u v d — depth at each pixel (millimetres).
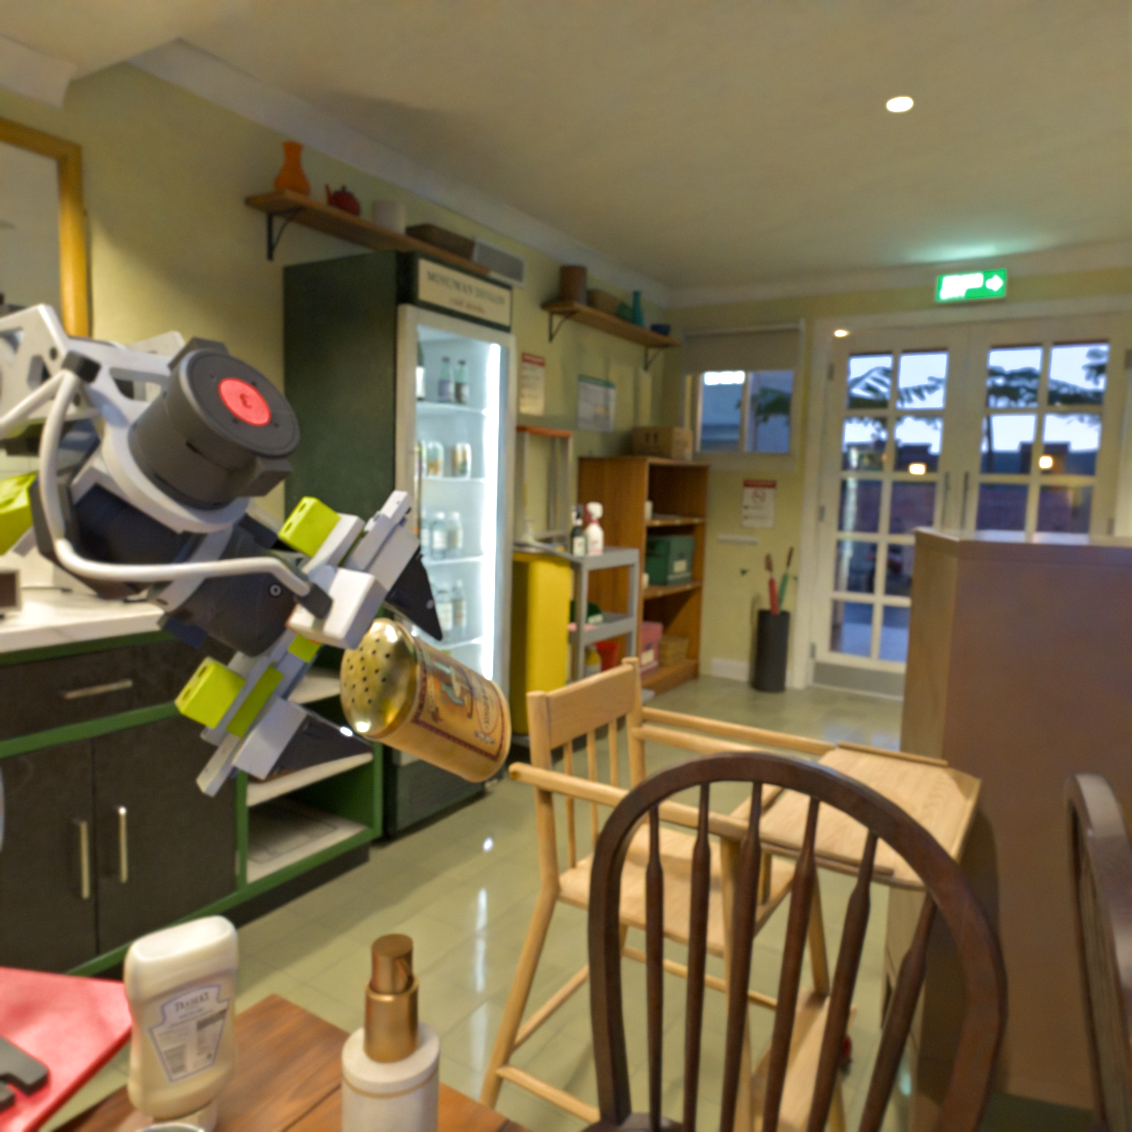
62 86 2167
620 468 4427
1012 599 1398
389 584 490
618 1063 1017
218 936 585
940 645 1506
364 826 2555
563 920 2300
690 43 2301
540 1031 1836
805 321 4878
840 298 4764
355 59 2453
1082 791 869
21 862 1679
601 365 4708
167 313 2489
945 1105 803
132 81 2349
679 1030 1856
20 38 2016
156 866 1933
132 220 2379
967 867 1455
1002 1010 784
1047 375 4346
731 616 5251
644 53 2362
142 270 2414
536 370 4154
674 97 2623
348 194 2856
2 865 1650
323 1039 694
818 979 1482
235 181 2647
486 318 2852
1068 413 4309
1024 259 4224
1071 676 1389
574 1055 1764
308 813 2639
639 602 4423
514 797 3172
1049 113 2658
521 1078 1336
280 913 2290
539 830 1330
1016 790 1425
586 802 3146
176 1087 570
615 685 1528
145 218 2410
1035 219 3675
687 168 3205
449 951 2132
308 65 2499
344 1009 1890
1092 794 860
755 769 941
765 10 2132
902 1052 841
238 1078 647
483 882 2500
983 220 3708
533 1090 1320
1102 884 756
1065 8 2088
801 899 904
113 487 378
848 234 3968
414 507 2622
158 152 2427
